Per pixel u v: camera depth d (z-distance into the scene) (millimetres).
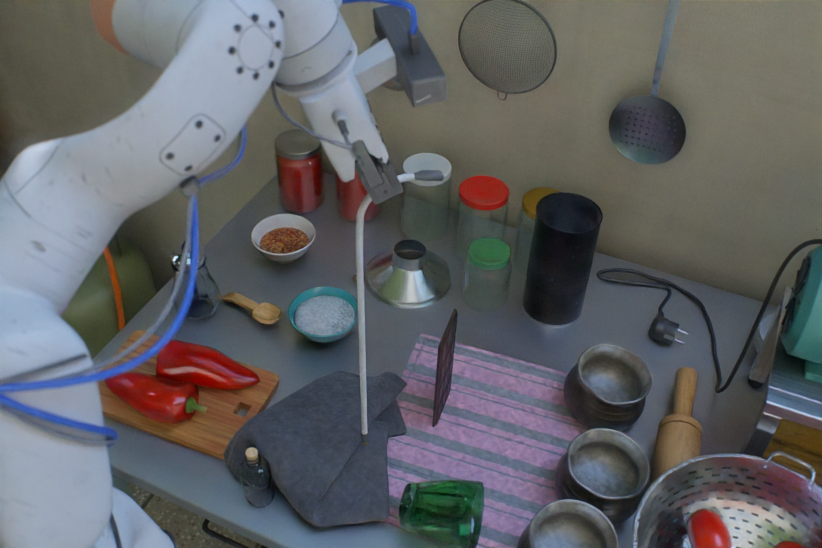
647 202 1402
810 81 1157
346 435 1107
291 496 1058
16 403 479
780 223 1318
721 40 1176
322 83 670
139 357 511
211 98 526
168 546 837
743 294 1433
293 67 647
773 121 1218
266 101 1619
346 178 728
